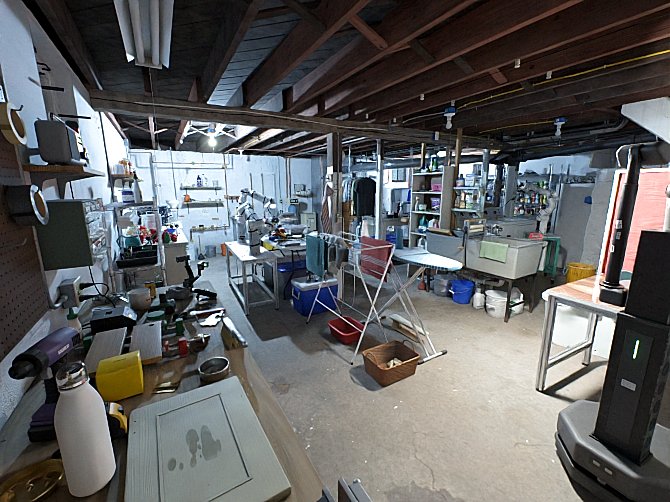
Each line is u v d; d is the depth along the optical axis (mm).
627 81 2298
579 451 1424
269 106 3359
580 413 1601
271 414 760
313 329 3110
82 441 533
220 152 6514
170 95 3146
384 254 2613
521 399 2065
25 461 634
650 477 1248
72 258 1085
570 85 2610
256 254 3510
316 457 1634
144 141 5873
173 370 947
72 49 1690
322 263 2741
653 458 1334
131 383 816
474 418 1899
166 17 971
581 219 4957
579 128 3949
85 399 538
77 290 1245
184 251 3244
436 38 1888
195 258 6323
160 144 6015
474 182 3951
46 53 1583
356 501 435
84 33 1883
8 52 1013
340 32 1619
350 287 4408
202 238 6612
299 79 2714
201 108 2740
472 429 1813
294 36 1844
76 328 1079
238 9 1453
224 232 6829
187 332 1197
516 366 2443
